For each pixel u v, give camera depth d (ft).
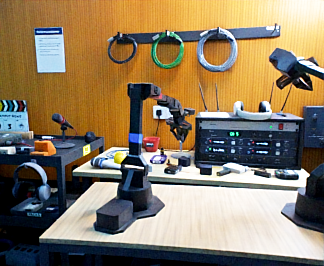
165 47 5.873
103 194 3.716
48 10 6.287
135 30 5.951
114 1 5.952
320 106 5.364
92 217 3.078
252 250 2.474
